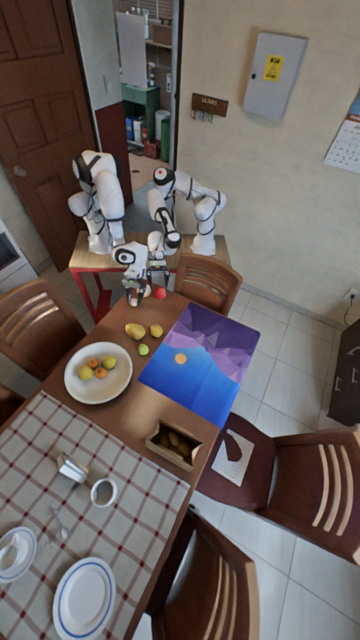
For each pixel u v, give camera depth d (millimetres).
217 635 668
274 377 2017
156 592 939
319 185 1569
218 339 1313
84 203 1272
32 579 756
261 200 1815
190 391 1137
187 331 1328
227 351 1275
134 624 720
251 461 1218
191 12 1277
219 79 1421
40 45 1485
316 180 1557
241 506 1124
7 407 1167
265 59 1215
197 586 857
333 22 1089
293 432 1777
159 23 3262
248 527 1447
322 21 1101
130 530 839
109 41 2070
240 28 1235
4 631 694
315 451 1031
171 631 806
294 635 1218
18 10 1336
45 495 877
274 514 1035
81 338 1552
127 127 4211
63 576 765
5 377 1852
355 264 1830
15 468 916
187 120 1659
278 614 1255
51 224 2145
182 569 1038
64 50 1603
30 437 979
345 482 862
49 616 716
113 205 1030
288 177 1620
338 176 1487
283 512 1019
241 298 2496
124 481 918
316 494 946
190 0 1248
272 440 1330
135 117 4195
